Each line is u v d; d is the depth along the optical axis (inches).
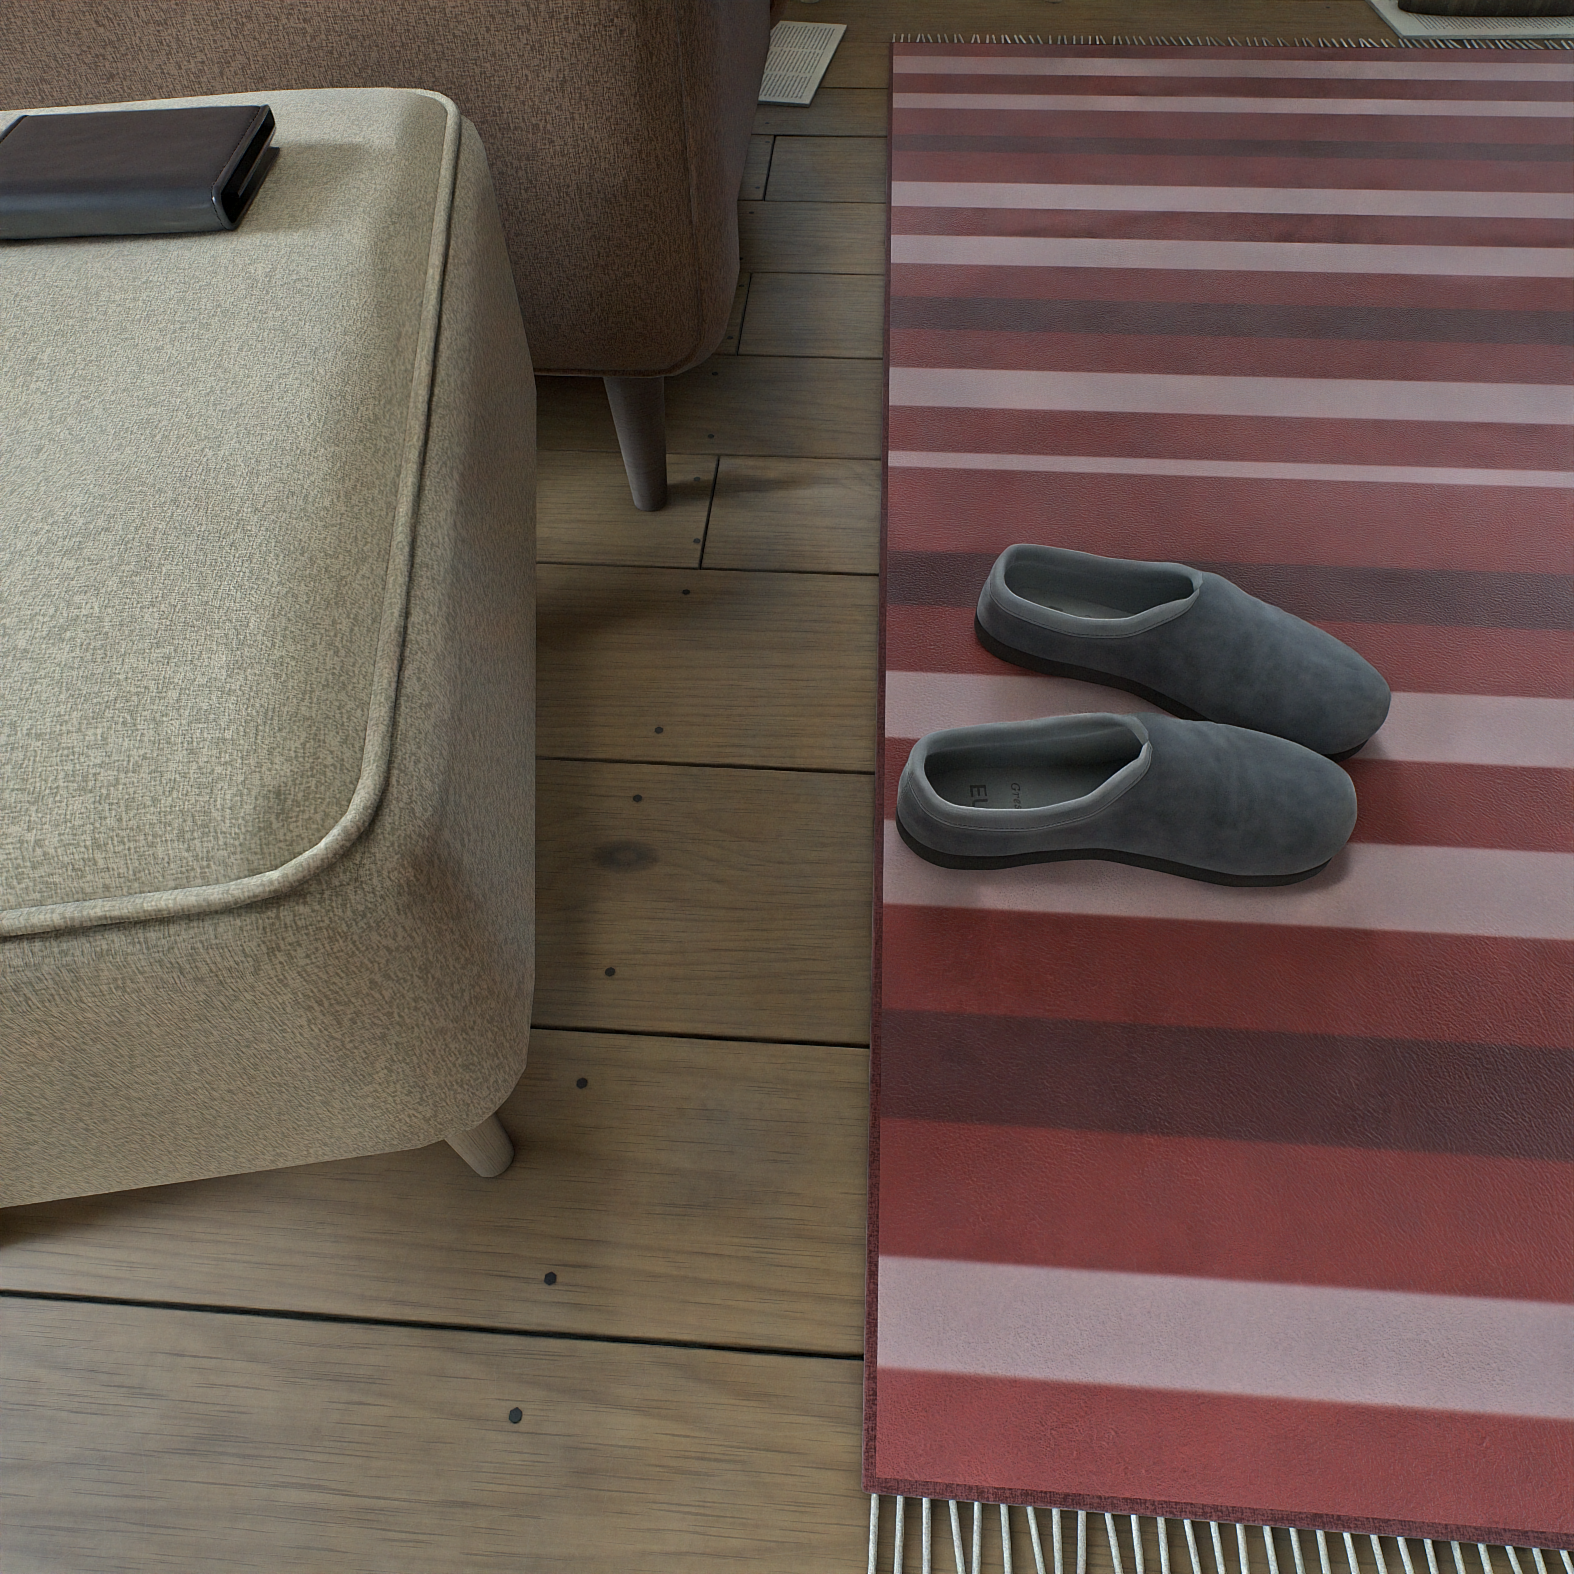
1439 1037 22.27
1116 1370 18.57
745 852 25.68
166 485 11.87
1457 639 29.40
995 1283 19.46
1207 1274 19.50
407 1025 11.53
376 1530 17.49
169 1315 19.52
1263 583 30.89
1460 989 22.93
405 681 11.35
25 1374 18.96
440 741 11.49
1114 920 24.08
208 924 9.56
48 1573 17.20
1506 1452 17.76
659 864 25.50
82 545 11.16
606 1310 19.49
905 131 50.53
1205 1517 17.29
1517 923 23.91
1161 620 26.28
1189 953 23.55
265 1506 17.71
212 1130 12.49
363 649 11.20
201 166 15.64
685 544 32.68
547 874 25.36
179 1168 13.27
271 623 10.76
